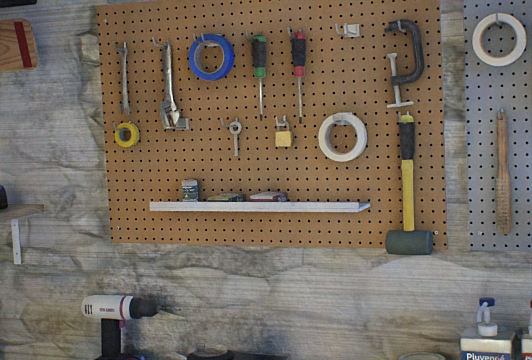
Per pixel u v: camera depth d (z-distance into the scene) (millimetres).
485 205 2123
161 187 2433
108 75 2459
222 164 2360
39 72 2568
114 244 2532
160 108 2383
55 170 2580
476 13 2088
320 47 2233
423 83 2148
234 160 2347
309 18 2236
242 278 2398
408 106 2167
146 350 2527
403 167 2151
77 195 2561
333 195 2257
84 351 2603
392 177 2198
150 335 2518
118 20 2431
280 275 2357
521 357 1959
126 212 2480
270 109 2297
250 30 2296
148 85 2417
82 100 2525
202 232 2401
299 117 2238
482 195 2123
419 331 2235
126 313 2368
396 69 2152
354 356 2304
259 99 2274
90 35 2495
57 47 2538
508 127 2087
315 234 2285
